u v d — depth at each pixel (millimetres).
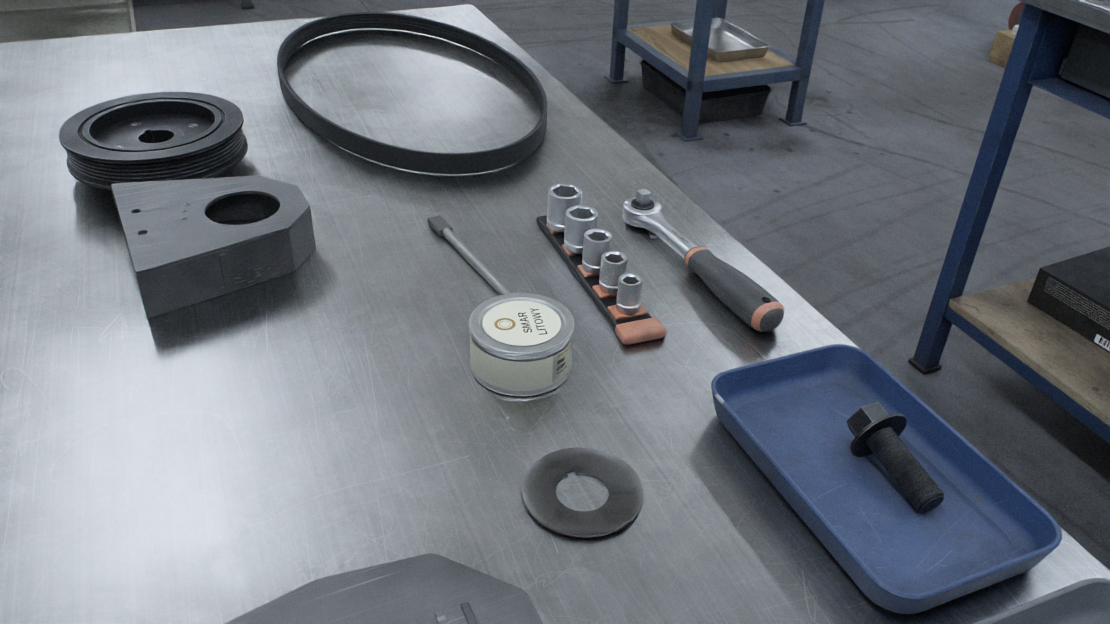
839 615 466
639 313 668
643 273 730
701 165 2905
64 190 808
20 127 913
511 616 411
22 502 507
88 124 822
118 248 731
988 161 1772
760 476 546
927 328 2014
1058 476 1795
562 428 575
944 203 2750
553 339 593
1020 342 1819
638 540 502
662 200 835
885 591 452
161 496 515
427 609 412
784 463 550
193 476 529
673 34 3340
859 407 596
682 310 689
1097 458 1842
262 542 491
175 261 646
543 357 585
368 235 763
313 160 876
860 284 2353
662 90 3305
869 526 511
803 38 3058
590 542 499
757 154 2990
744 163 2930
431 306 681
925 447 564
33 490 515
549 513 514
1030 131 3239
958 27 4239
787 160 2961
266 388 596
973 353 2123
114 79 1027
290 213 708
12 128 910
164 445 549
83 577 467
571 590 472
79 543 485
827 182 2838
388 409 583
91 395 584
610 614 461
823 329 675
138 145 819
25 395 581
